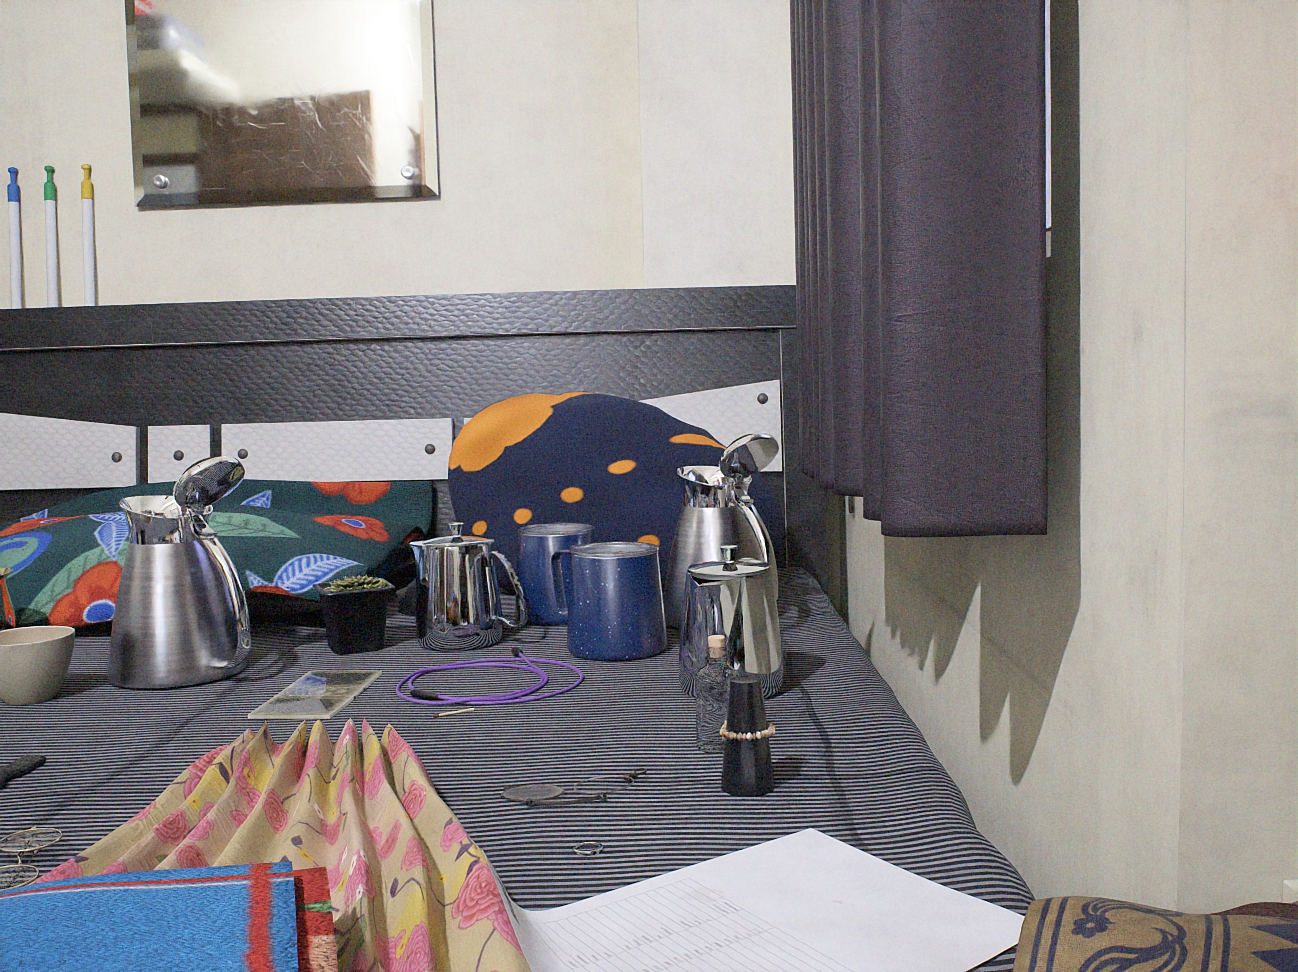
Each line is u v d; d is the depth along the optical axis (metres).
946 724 1.347
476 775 0.978
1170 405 0.713
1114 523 0.811
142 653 1.275
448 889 0.686
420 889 0.638
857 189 1.101
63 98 2.258
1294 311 0.682
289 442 2.031
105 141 2.264
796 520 2.007
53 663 1.224
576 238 2.267
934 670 1.406
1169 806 0.725
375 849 0.743
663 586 1.730
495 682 1.280
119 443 2.037
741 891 0.743
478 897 0.652
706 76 2.144
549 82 2.240
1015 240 0.827
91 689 1.285
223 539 1.614
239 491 2.012
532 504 1.746
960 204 0.824
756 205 2.164
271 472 2.029
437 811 0.788
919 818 0.850
